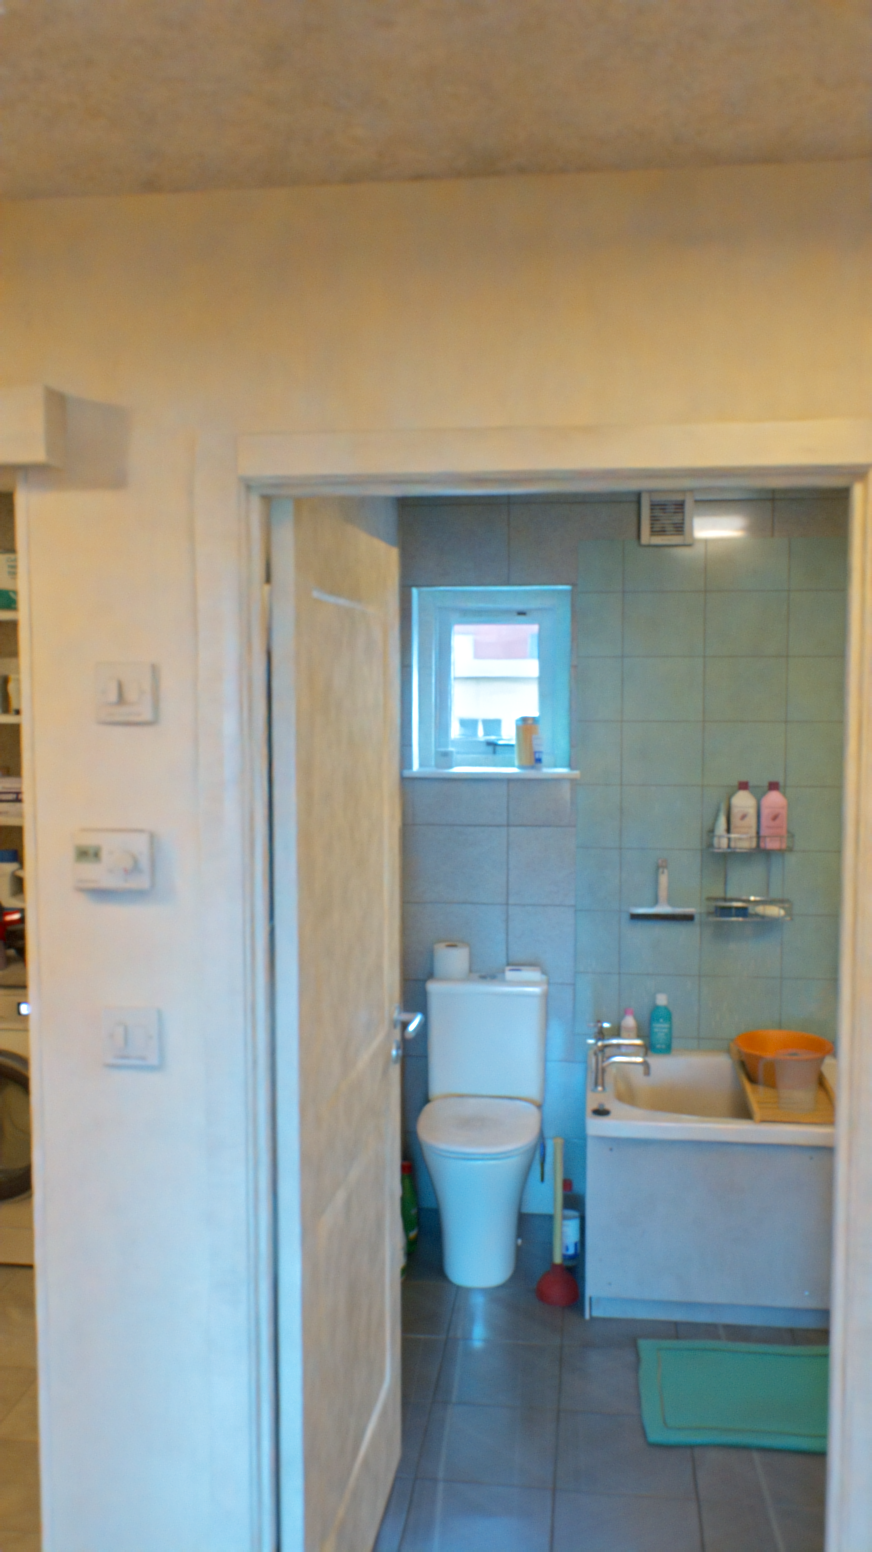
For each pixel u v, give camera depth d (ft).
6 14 4.305
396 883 9.076
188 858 6.129
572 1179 13.759
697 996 13.421
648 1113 11.539
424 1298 11.961
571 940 13.566
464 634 14.130
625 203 5.657
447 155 5.478
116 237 5.946
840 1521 6.048
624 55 4.596
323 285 5.846
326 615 7.044
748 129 5.221
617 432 5.684
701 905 13.345
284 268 5.862
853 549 5.741
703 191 5.613
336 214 5.815
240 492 5.961
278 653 6.359
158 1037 6.188
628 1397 10.317
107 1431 6.405
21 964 12.492
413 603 13.574
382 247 5.801
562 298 5.721
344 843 7.501
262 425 5.928
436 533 13.418
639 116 5.098
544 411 5.767
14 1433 9.837
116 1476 6.417
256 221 5.861
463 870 13.651
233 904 6.072
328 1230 7.218
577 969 13.555
